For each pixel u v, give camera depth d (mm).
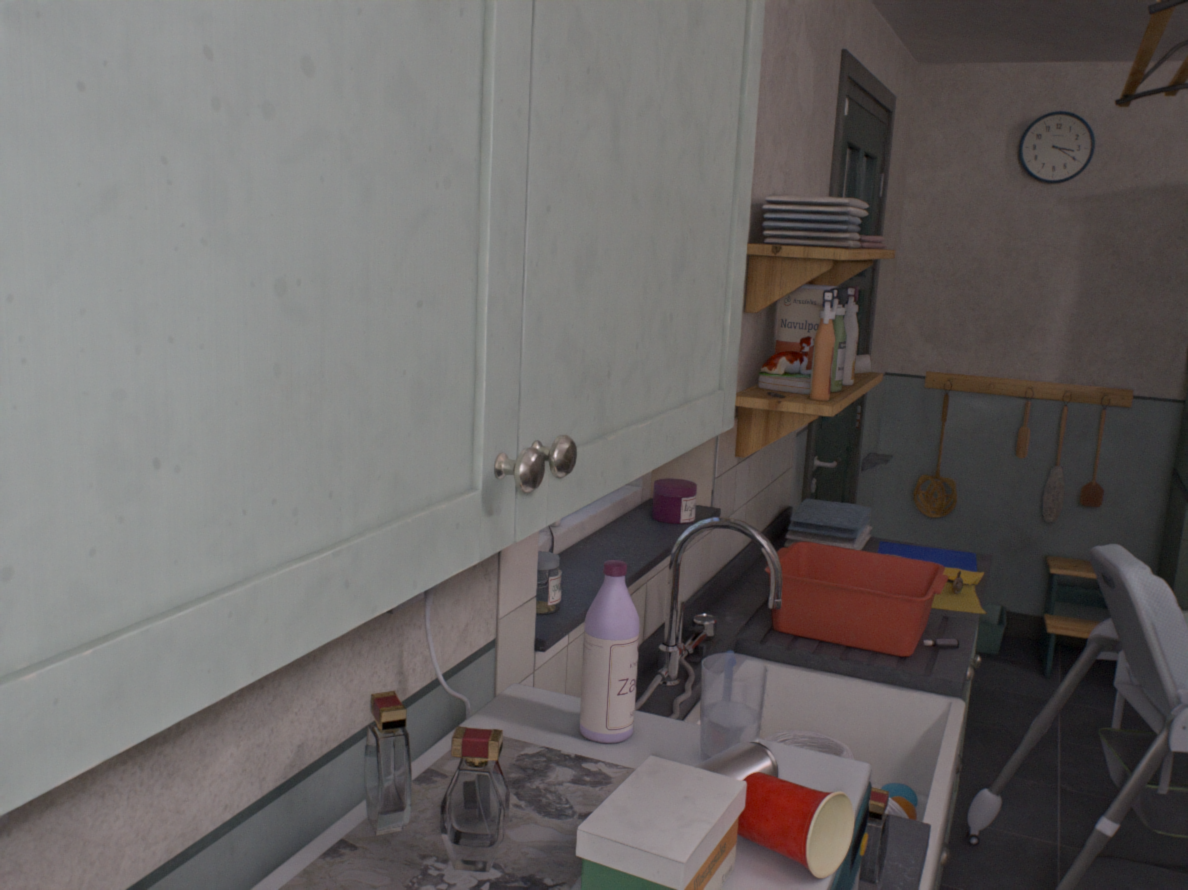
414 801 1243
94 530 472
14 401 427
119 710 488
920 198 5075
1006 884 3182
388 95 633
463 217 729
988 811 3336
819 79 3182
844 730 2413
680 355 1196
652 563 2209
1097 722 4315
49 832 900
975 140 4942
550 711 1497
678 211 1131
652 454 1125
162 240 488
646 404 1113
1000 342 5042
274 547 587
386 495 683
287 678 1173
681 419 1202
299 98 561
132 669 492
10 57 408
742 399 2671
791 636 2521
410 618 1397
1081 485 5008
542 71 792
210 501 537
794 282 2653
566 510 933
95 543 473
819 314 2659
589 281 938
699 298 1235
